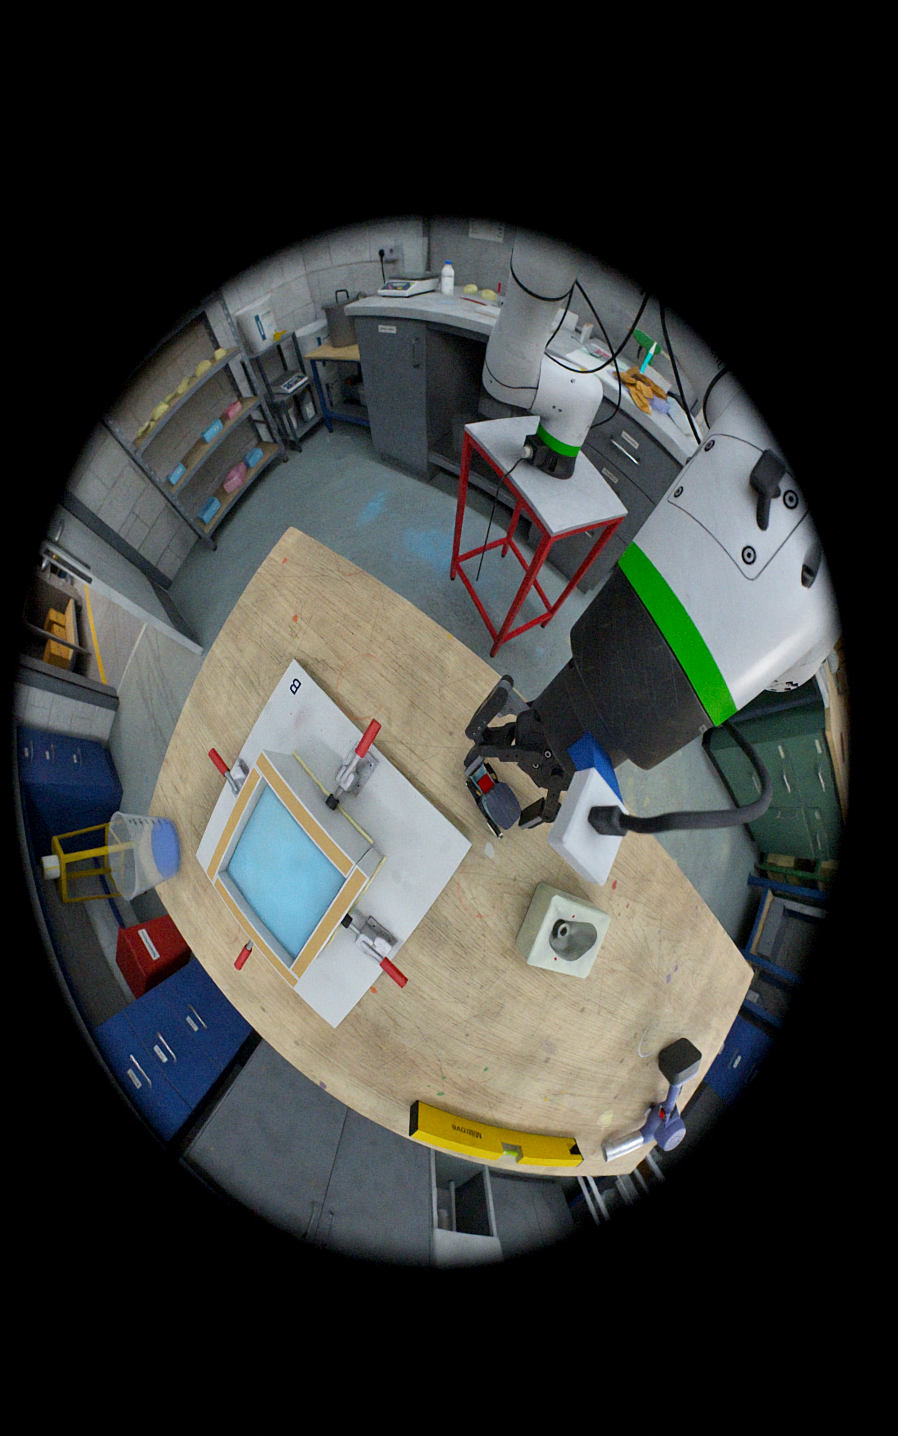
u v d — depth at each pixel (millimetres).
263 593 330
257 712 311
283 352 903
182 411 656
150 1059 347
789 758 542
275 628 324
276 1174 341
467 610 1241
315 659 318
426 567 1268
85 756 848
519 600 781
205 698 314
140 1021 415
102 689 1048
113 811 1052
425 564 1270
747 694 62
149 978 640
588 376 284
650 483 551
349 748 291
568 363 283
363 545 1286
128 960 607
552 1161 184
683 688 82
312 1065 255
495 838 297
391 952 266
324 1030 265
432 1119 226
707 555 55
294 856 225
